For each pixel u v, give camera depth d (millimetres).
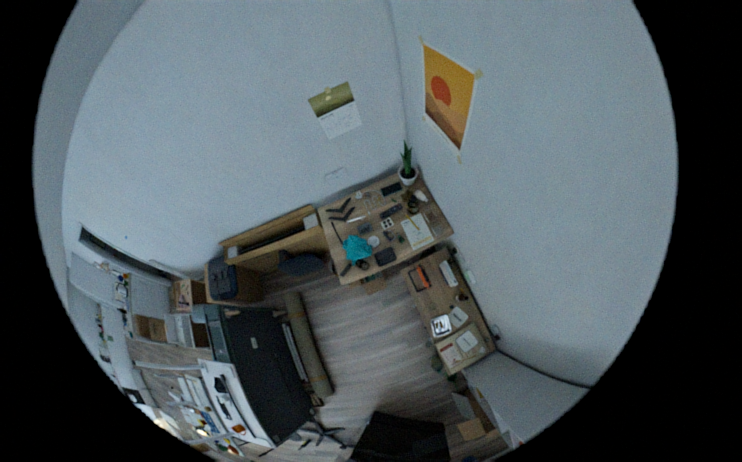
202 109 714
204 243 1476
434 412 736
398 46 818
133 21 261
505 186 532
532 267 452
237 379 676
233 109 787
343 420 837
